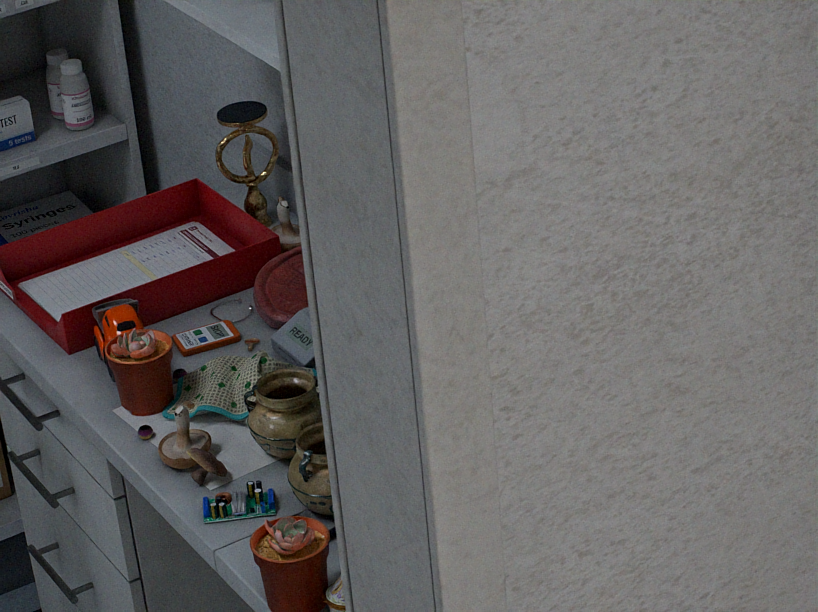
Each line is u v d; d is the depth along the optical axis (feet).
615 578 4.845
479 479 4.463
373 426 4.559
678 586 4.968
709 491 4.897
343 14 4.058
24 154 12.035
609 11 4.210
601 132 4.318
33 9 12.931
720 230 4.597
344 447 4.731
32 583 13.243
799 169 4.652
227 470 8.964
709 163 4.505
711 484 4.891
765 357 4.823
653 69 4.326
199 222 10.929
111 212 10.713
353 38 4.055
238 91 11.209
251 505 8.711
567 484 4.649
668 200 4.484
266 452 9.058
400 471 4.515
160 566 10.061
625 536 4.808
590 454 4.651
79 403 9.529
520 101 4.181
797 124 4.597
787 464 5.004
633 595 4.899
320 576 8.016
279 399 8.829
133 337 9.387
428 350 4.259
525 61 4.150
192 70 11.655
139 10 12.044
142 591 10.073
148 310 10.046
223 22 9.092
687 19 4.322
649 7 4.259
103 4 11.957
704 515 4.920
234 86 11.233
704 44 4.371
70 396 9.587
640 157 4.398
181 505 8.771
